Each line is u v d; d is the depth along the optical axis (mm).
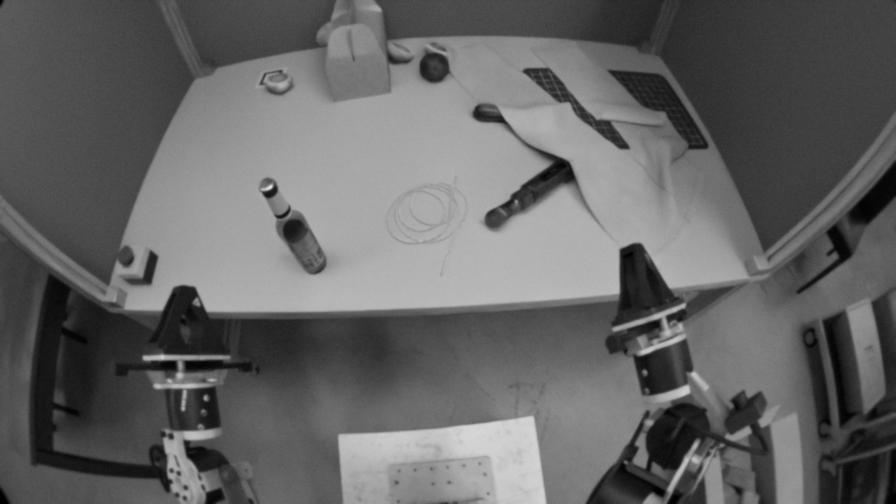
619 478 300
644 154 774
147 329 1351
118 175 672
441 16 946
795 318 1357
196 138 834
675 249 678
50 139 429
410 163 773
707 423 288
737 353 1303
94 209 592
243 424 1197
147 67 728
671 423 289
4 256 659
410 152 787
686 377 289
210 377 314
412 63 941
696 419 284
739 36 634
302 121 842
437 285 648
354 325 1394
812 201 513
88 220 572
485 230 698
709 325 1371
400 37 1000
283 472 1123
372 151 790
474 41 991
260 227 703
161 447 267
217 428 297
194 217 717
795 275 1468
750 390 1220
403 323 1400
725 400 1213
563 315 1411
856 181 368
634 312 307
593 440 1185
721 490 908
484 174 759
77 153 521
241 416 1211
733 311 1395
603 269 660
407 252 677
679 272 656
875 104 295
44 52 345
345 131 821
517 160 777
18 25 231
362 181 752
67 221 504
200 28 847
